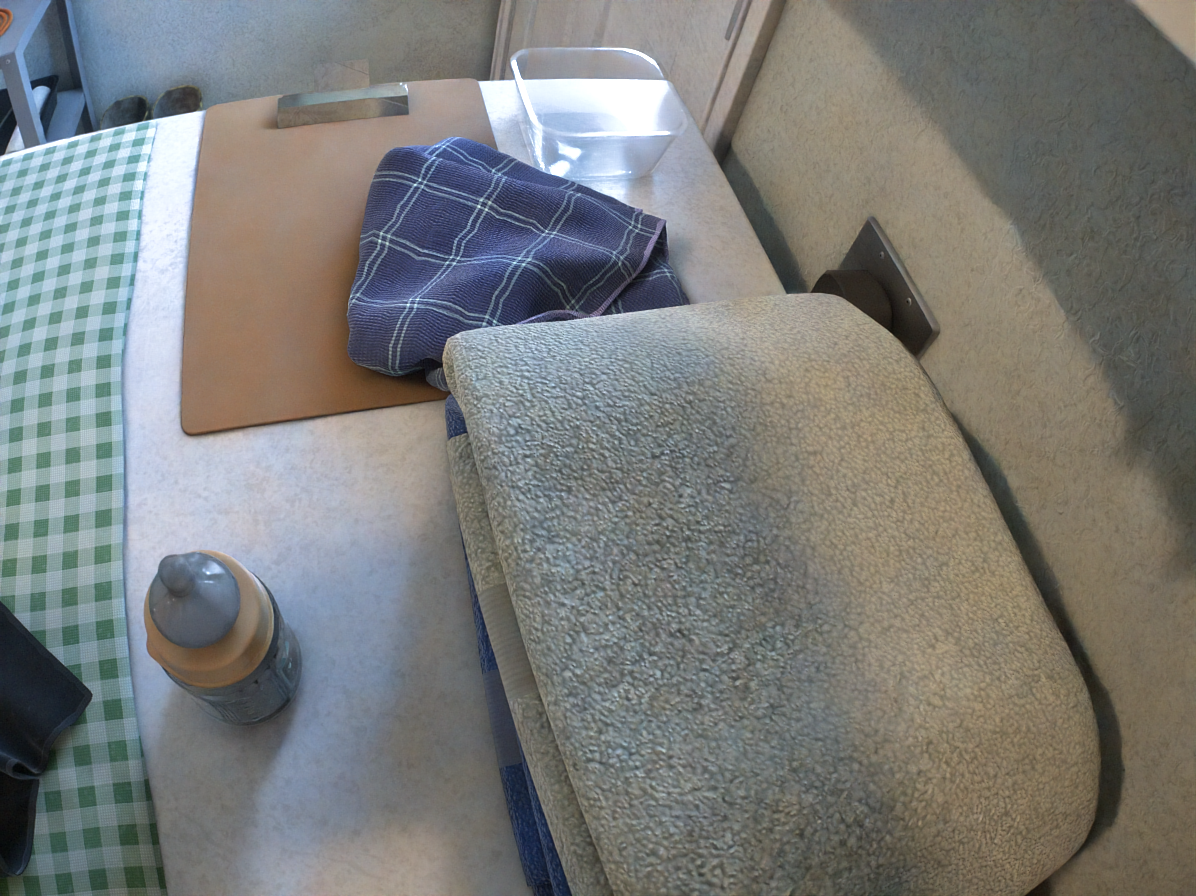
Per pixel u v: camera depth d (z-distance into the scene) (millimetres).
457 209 487
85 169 504
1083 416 430
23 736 311
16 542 363
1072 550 450
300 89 1614
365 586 404
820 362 369
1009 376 488
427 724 376
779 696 281
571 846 274
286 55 1520
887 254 582
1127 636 408
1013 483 498
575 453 319
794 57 650
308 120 563
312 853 331
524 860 335
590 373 342
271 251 495
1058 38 379
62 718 322
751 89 731
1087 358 420
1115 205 376
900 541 332
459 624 405
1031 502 483
